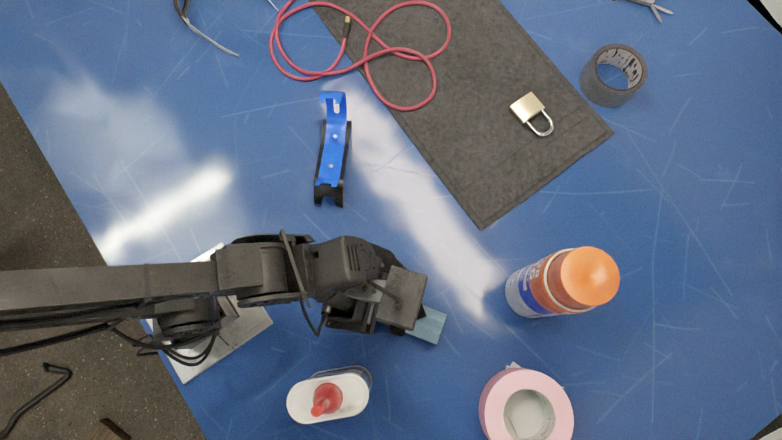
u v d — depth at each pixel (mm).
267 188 851
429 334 771
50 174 1588
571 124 882
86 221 833
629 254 831
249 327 786
